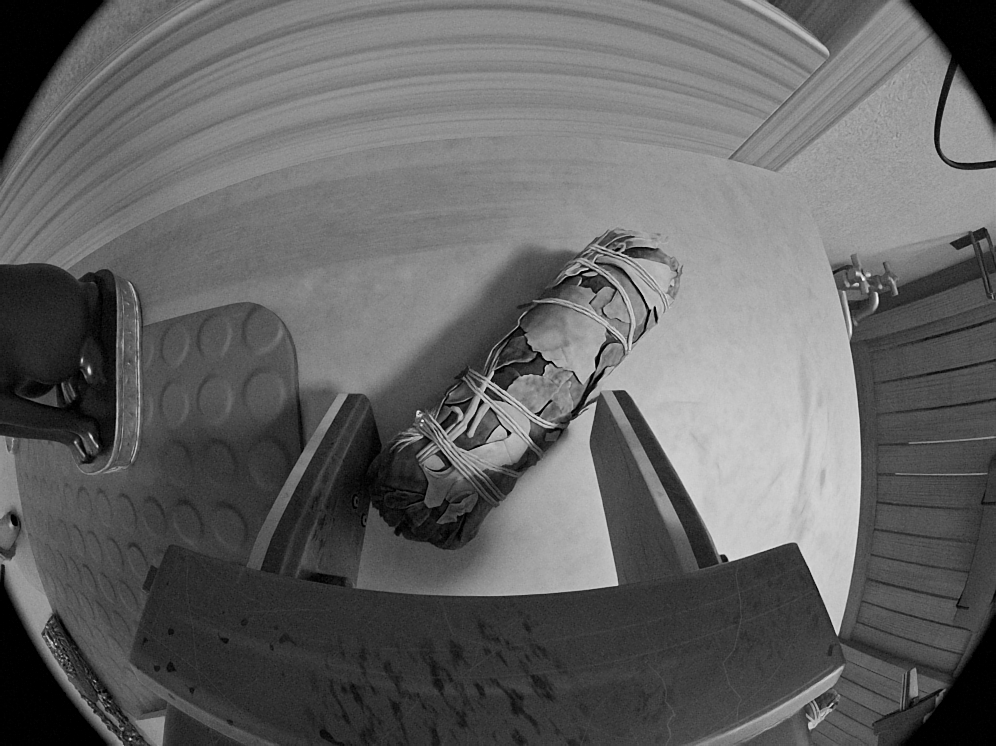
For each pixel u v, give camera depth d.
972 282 0.324
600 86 0.105
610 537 0.084
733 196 0.143
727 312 0.132
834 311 0.144
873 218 0.281
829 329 0.141
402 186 0.123
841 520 0.129
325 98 0.091
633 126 0.128
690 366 0.127
